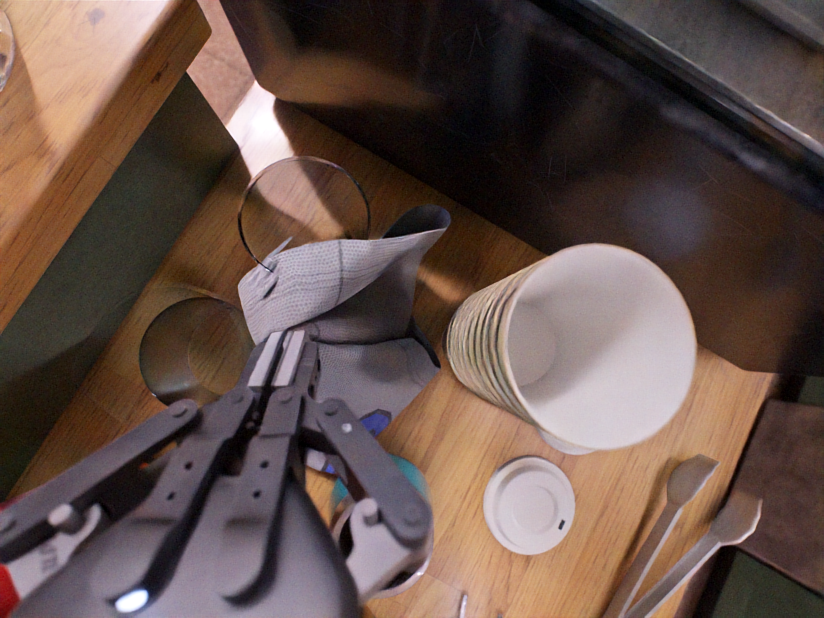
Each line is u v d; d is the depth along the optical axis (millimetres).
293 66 262
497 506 318
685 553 347
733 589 1153
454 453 331
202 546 96
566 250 142
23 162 171
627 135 174
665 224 217
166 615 84
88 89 176
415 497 107
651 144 172
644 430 142
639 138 172
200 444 113
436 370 307
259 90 337
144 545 88
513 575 328
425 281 340
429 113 234
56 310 242
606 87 158
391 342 261
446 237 345
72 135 174
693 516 350
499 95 191
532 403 185
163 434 122
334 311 228
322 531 101
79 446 298
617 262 152
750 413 365
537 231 302
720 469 357
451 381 335
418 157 290
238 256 323
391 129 273
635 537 343
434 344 336
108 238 251
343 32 207
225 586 82
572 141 195
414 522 100
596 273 166
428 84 210
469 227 348
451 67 191
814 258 185
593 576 336
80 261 240
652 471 349
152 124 236
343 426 125
